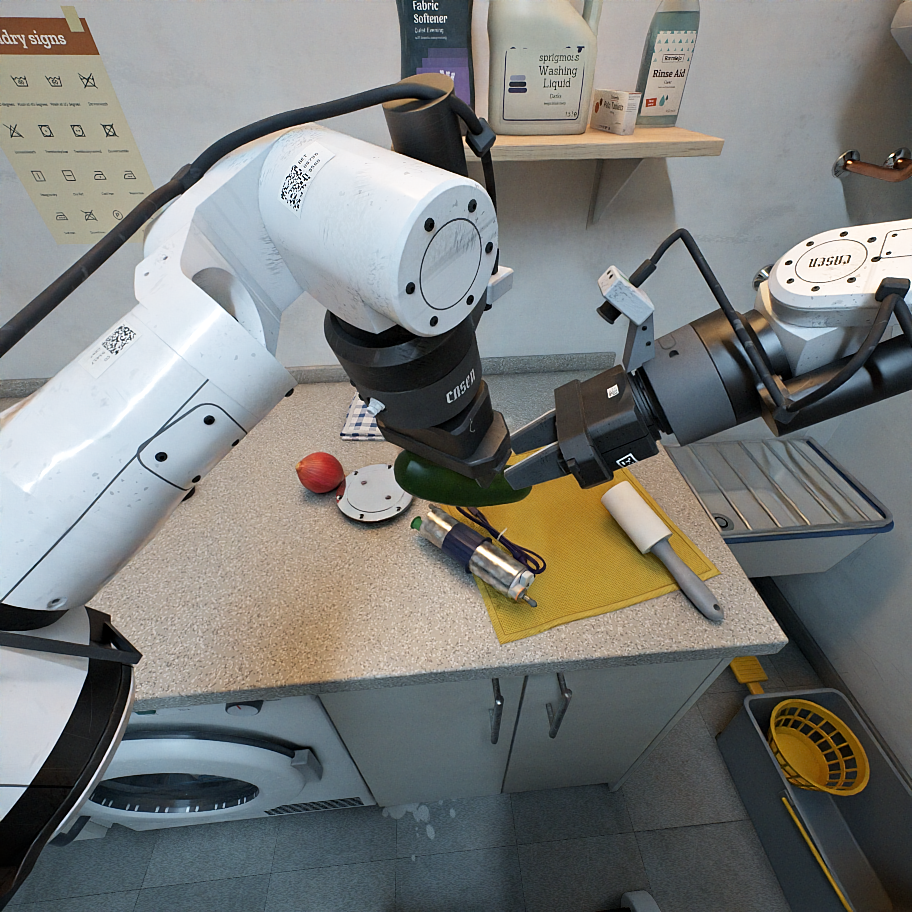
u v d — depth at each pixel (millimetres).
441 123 203
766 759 1068
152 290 177
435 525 660
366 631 597
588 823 1154
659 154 626
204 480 811
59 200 786
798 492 1315
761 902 1048
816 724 1218
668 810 1173
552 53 606
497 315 995
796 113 794
